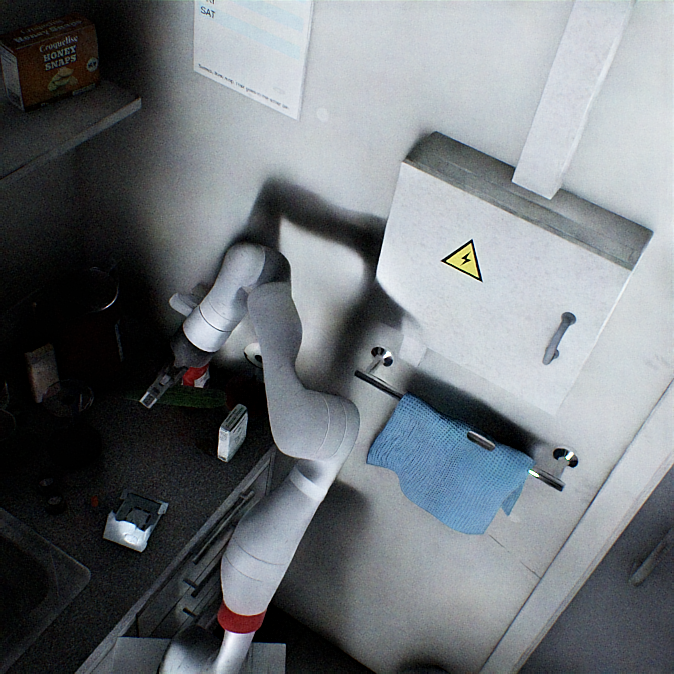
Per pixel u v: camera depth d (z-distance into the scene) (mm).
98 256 1869
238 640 1194
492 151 1191
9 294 1727
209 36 1331
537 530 1622
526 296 1172
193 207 1603
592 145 1107
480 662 2019
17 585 1597
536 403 1280
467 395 1507
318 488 1159
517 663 1913
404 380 1573
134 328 1885
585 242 1088
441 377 1515
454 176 1143
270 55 1290
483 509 1520
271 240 1541
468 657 2035
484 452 1454
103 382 1742
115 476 1620
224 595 1189
